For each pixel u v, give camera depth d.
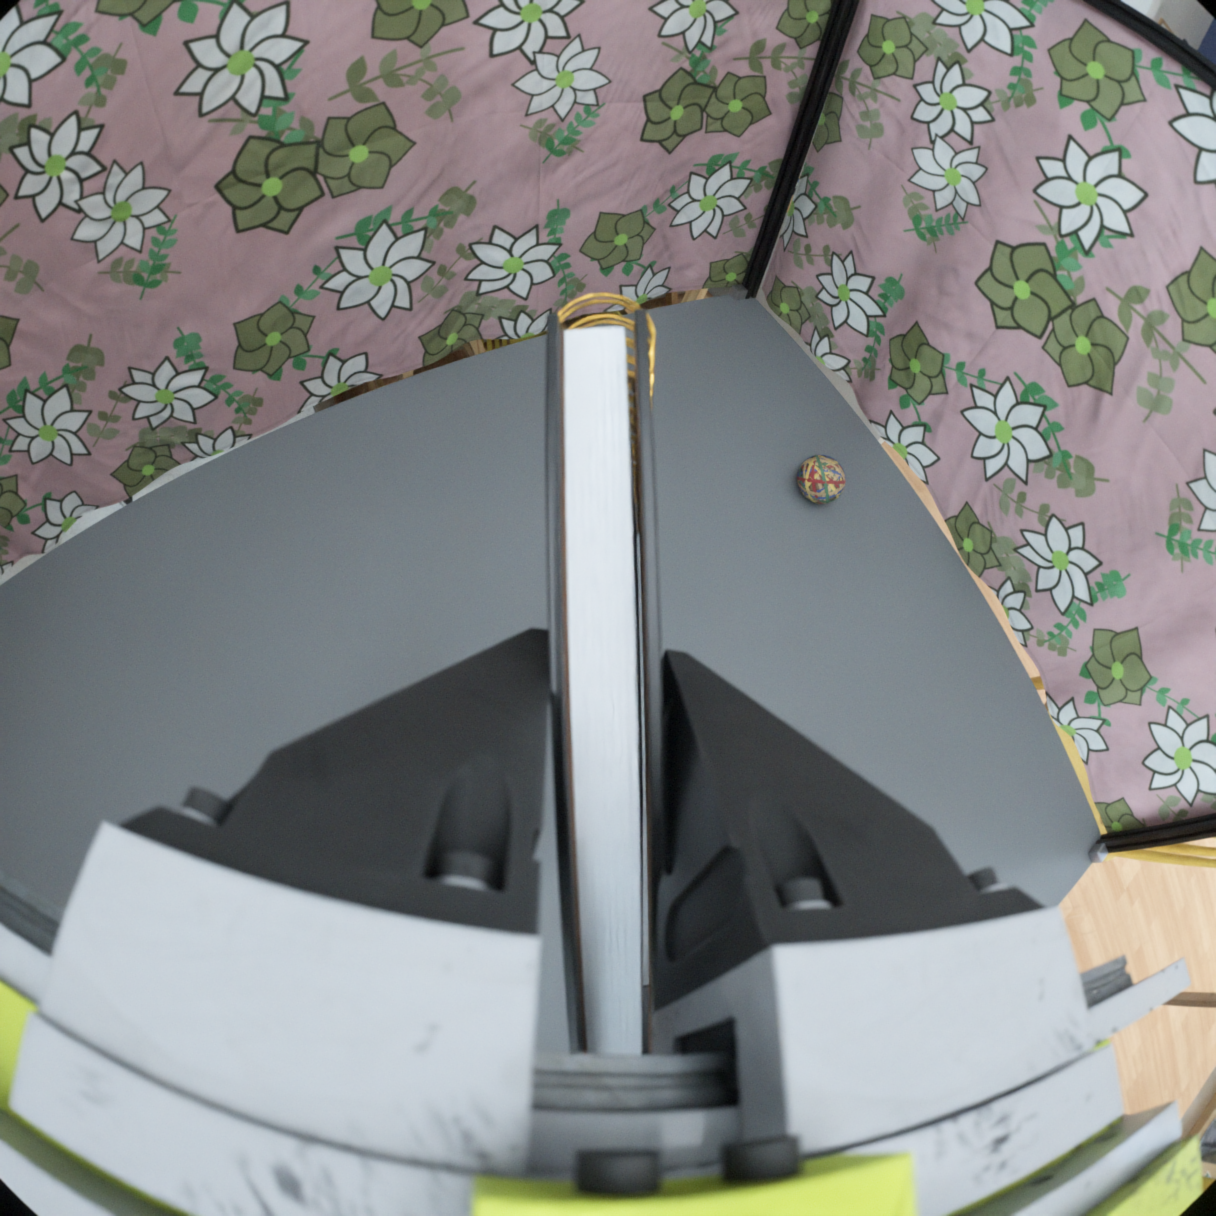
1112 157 0.249
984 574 0.616
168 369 0.452
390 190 0.430
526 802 0.060
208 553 0.539
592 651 0.088
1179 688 0.385
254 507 0.566
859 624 0.582
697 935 0.064
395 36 0.290
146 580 0.518
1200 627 0.347
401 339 0.607
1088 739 0.528
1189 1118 0.341
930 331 0.545
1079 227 0.322
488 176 0.474
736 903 0.056
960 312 0.494
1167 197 0.225
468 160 0.451
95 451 0.471
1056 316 0.398
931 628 0.590
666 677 0.102
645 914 0.453
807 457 0.664
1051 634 0.546
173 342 0.431
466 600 0.550
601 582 0.088
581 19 0.340
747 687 0.543
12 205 0.205
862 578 0.605
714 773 0.072
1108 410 0.379
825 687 0.551
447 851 0.055
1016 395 0.487
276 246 0.423
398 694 0.073
